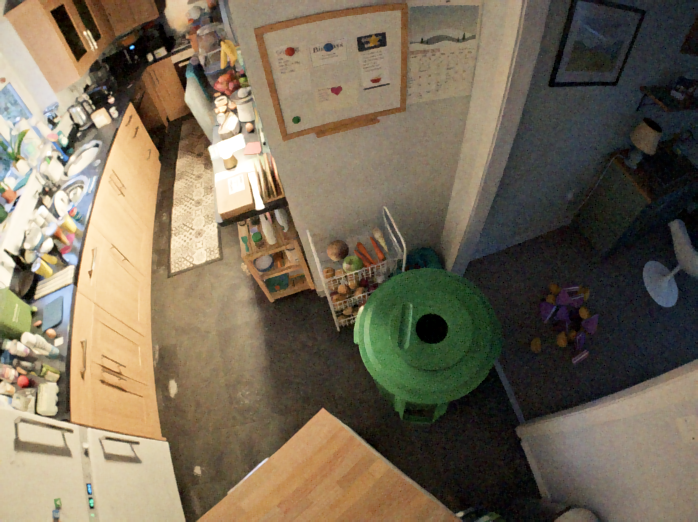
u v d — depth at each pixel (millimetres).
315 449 897
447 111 1261
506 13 782
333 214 1588
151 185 2712
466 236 1740
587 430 983
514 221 2027
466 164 1475
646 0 776
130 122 2417
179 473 1598
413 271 1445
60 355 1105
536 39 814
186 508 1473
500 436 1624
